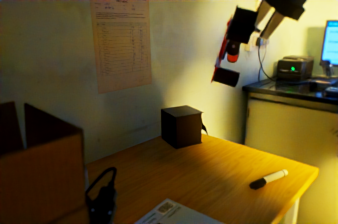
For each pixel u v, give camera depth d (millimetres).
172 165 777
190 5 1011
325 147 1206
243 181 691
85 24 730
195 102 1148
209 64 1168
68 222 356
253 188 650
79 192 356
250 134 1451
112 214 430
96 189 665
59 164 322
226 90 1308
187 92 1097
